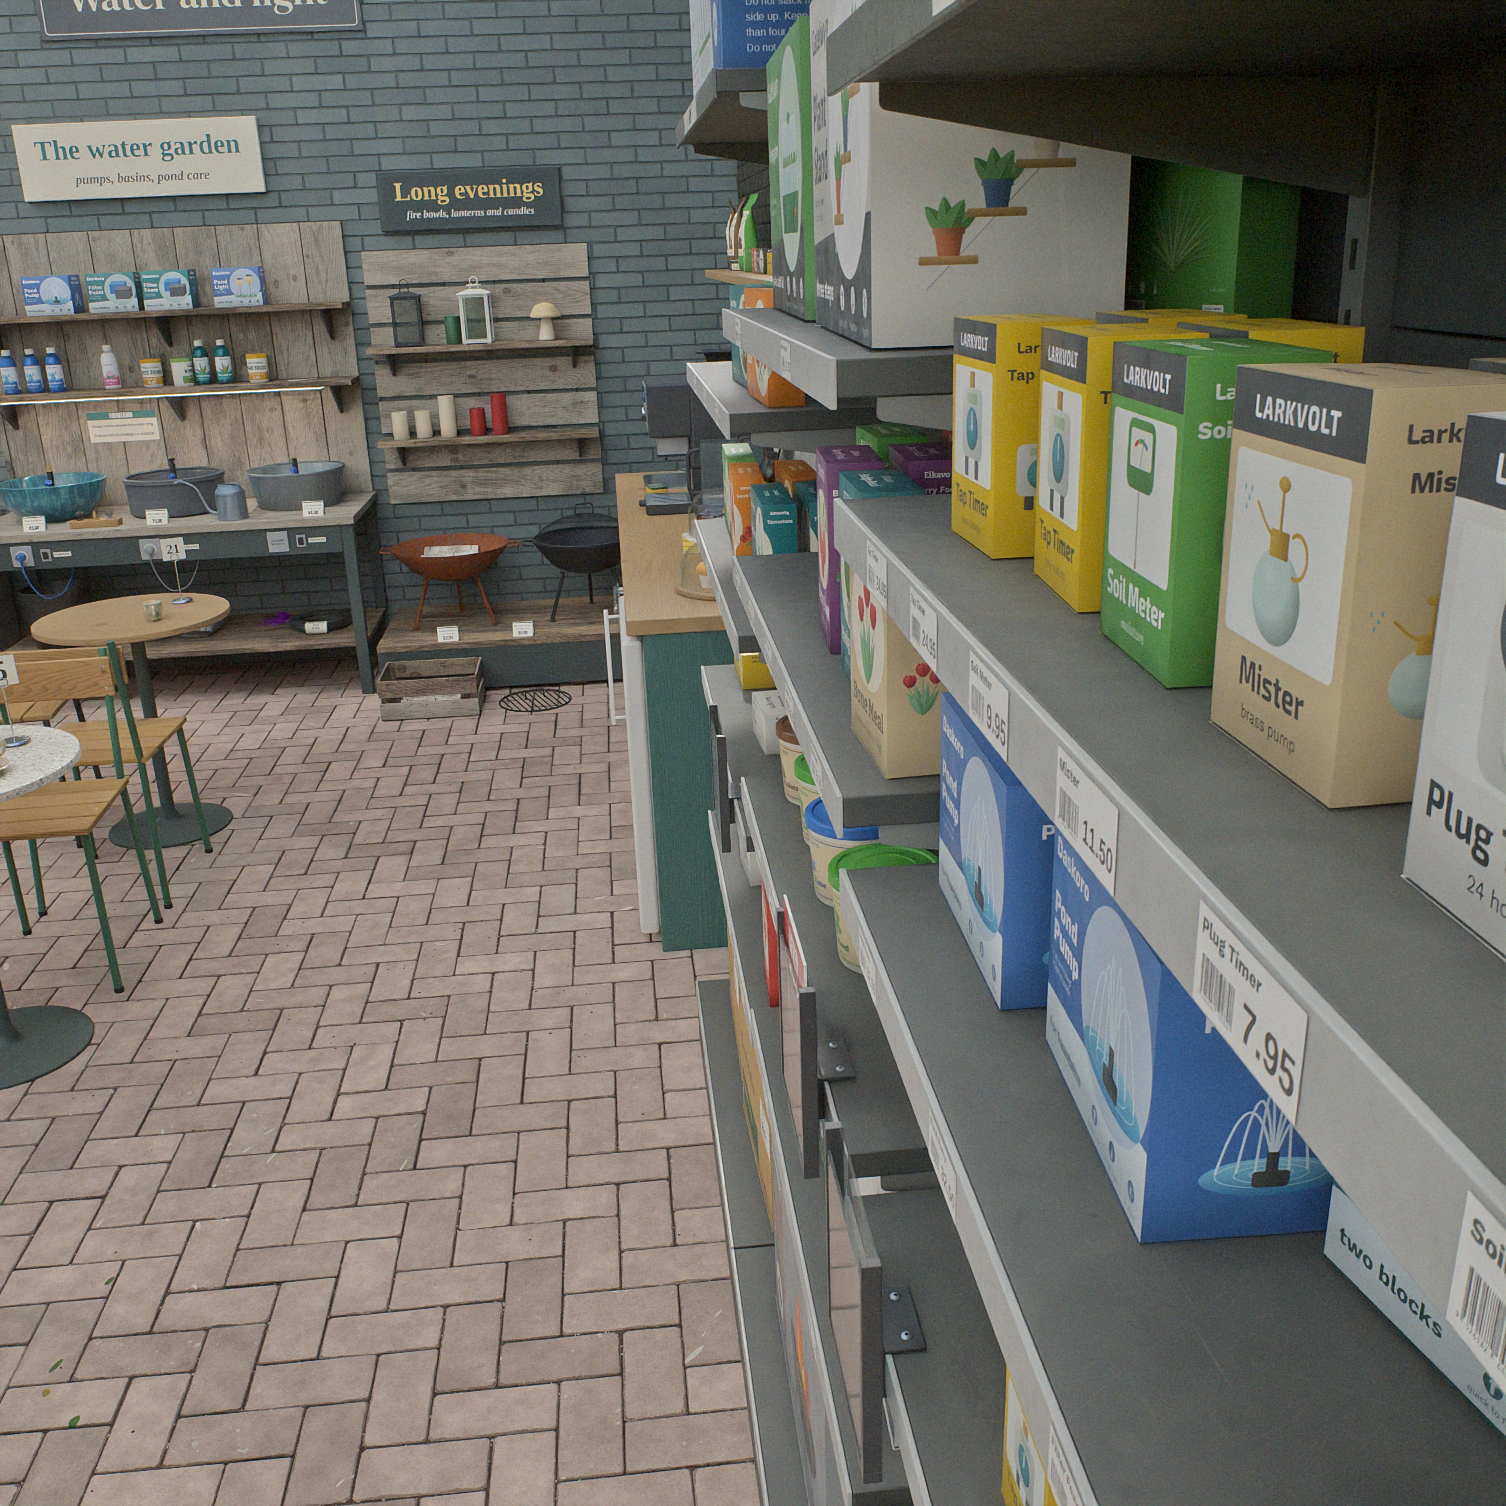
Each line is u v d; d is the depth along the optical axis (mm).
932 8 645
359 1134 3041
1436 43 823
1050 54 831
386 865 4391
